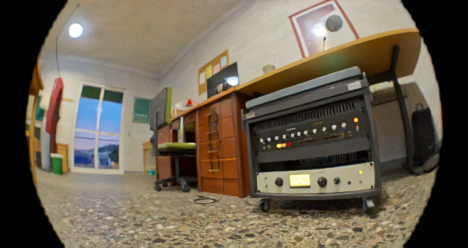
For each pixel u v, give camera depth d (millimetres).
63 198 514
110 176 2401
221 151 1179
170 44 3241
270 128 698
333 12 706
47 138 1282
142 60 3609
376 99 1074
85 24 1828
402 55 565
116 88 3550
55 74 2083
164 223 550
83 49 2478
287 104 619
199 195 1087
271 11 1949
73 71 2552
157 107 1437
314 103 550
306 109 580
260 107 728
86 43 2350
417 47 395
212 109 1300
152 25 2573
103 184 1392
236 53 2336
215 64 2638
